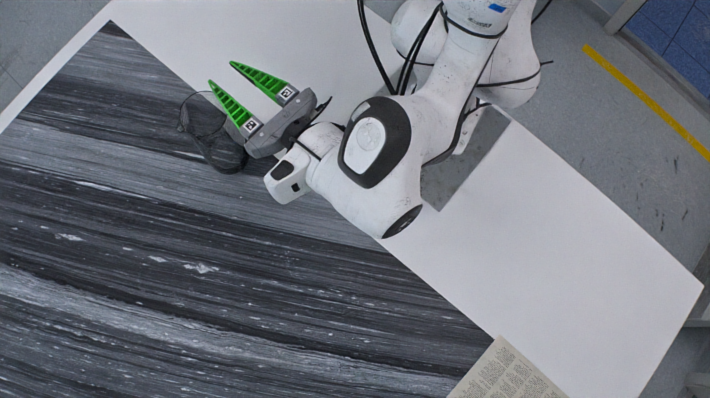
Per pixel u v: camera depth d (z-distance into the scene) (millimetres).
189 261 1069
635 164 2098
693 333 1953
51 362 1012
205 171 1110
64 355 1017
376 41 1188
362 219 656
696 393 1869
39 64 2107
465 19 573
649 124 2141
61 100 1134
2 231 1066
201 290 1057
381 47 1186
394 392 1028
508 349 1051
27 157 1103
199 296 1055
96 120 1127
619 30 2220
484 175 1129
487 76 766
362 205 649
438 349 1048
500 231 1105
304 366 1033
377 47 1185
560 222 1113
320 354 1039
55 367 1011
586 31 2225
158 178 1103
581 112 2138
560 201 1123
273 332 1045
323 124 702
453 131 695
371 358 1040
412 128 604
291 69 1167
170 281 1059
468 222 1106
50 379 1005
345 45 1184
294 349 1039
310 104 745
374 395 1025
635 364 1052
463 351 1049
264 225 1090
